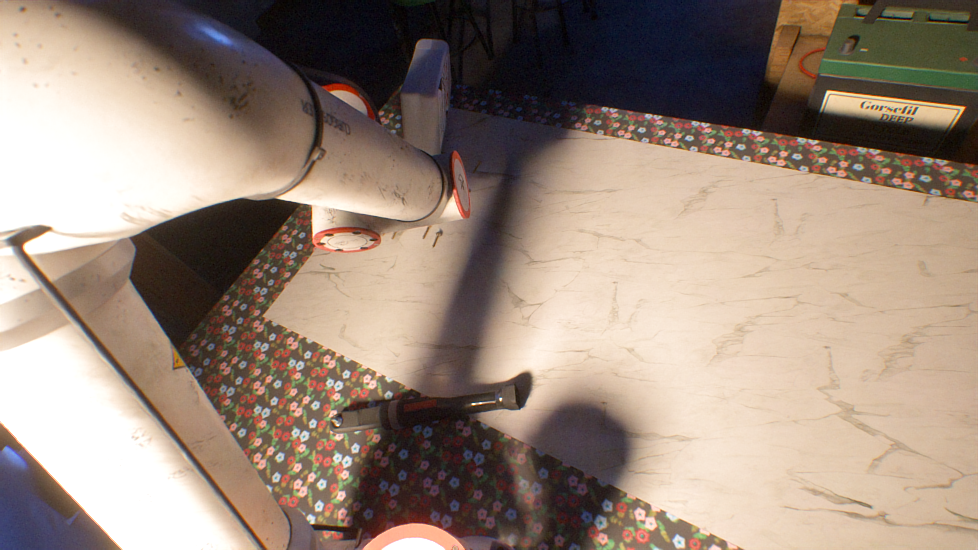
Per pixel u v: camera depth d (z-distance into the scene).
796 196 0.753
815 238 0.710
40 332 0.261
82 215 0.216
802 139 0.809
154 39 0.207
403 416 0.670
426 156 0.520
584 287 0.750
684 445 0.604
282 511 0.429
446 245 0.852
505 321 0.749
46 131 0.192
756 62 2.046
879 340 0.619
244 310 0.878
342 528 0.466
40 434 0.284
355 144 0.333
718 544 0.546
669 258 0.744
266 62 0.250
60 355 0.272
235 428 0.756
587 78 2.225
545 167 0.898
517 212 0.857
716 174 0.807
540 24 2.525
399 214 0.490
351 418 0.694
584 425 0.643
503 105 1.019
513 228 0.840
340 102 0.331
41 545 1.602
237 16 2.789
